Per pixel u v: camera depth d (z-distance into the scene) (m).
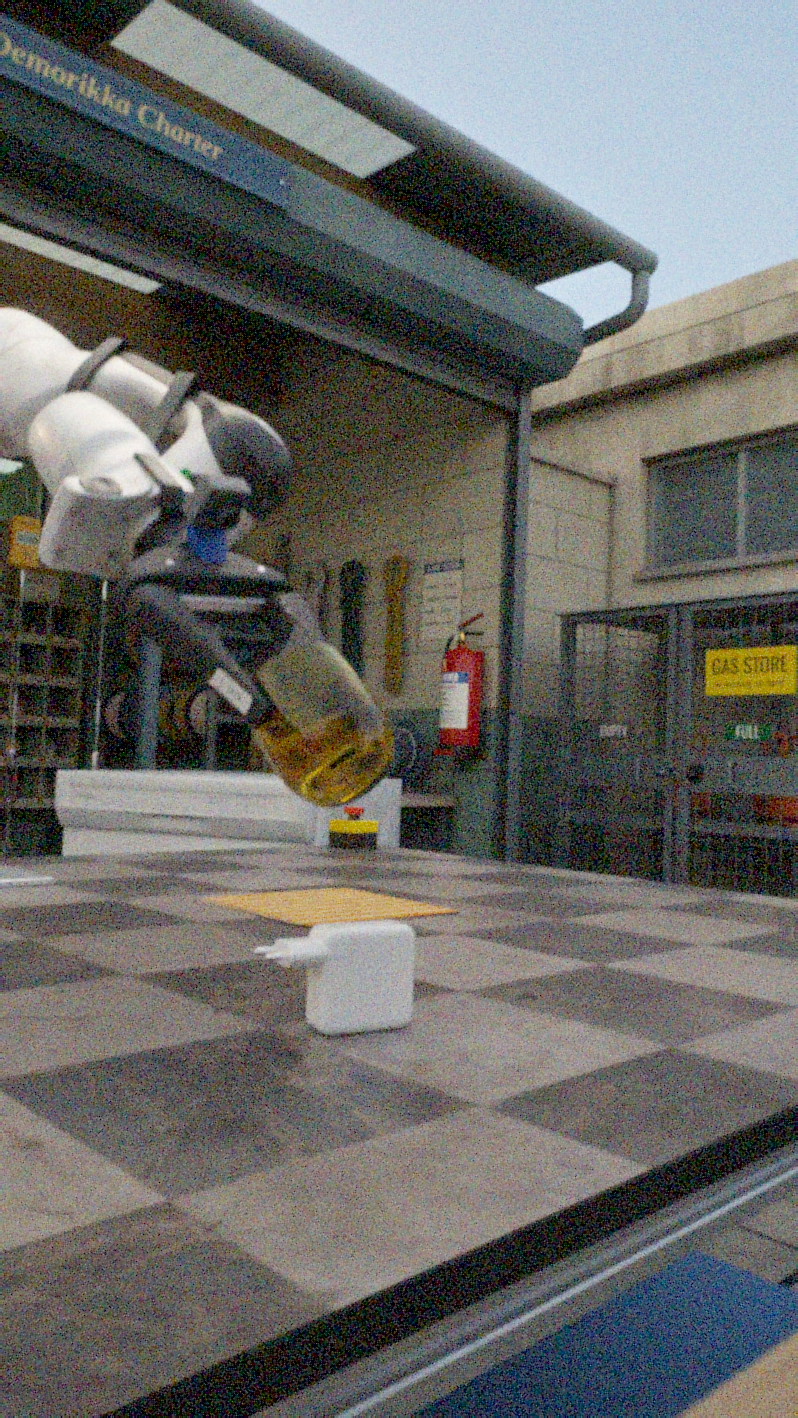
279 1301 0.325
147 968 0.811
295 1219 0.383
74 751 5.460
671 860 3.447
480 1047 0.623
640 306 3.614
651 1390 1.140
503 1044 0.632
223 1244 0.361
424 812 3.923
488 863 1.760
